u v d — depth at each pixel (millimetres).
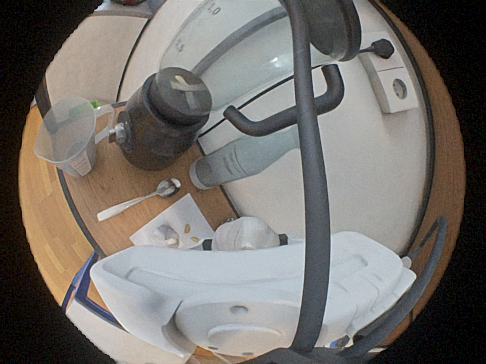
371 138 180
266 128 126
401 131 129
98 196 143
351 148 213
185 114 145
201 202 334
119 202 176
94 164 143
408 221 164
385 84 95
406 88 67
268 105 260
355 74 140
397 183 171
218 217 366
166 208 255
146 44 290
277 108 254
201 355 500
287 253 77
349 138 207
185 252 86
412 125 103
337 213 289
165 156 192
